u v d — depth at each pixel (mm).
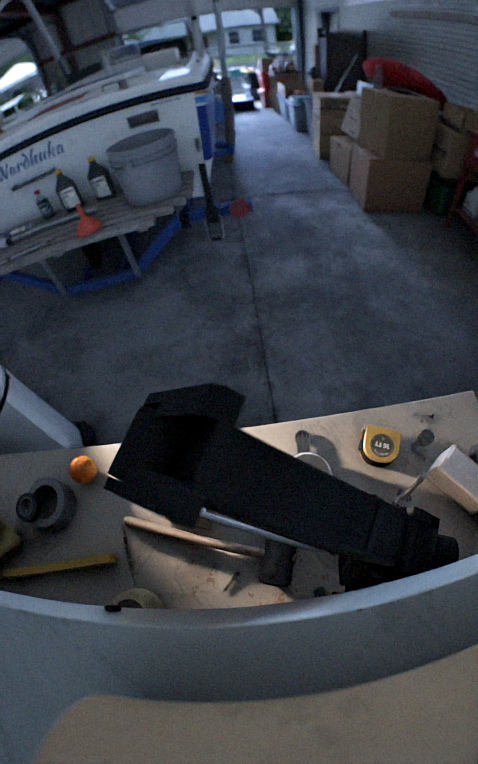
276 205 2447
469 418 601
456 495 503
